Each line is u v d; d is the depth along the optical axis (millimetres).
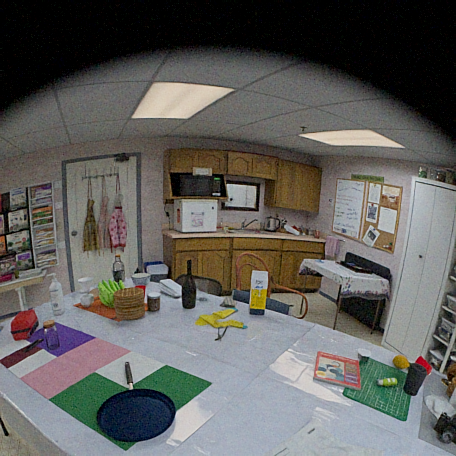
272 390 1263
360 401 1222
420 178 2059
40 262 3588
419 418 1152
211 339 1595
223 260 3953
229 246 3866
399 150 2034
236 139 3232
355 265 3456
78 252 3753
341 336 1717
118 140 2947
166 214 3844
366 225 3365
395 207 2808
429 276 2470
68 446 986
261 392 1249
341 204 3632
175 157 3112
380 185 2863
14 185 2815
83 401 1166
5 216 3018
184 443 1017
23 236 3277
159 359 1426
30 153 2619
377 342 3464
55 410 1127
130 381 1239
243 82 1210
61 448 980
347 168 3241
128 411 1124
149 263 4194
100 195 3369
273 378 1331
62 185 3085
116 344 1539
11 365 1378
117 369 1347
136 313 1755
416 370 1198
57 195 3155
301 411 1164
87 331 1667
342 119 1641
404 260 2715
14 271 3415
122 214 3593
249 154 3333
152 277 3896
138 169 3301
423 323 2723
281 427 1092
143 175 3387
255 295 1807
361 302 3825
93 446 992
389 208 2899
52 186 2982
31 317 1609
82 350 1484
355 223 3533
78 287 4055
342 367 1403
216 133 2906
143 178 3415
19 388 1235
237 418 1123
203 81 1222
